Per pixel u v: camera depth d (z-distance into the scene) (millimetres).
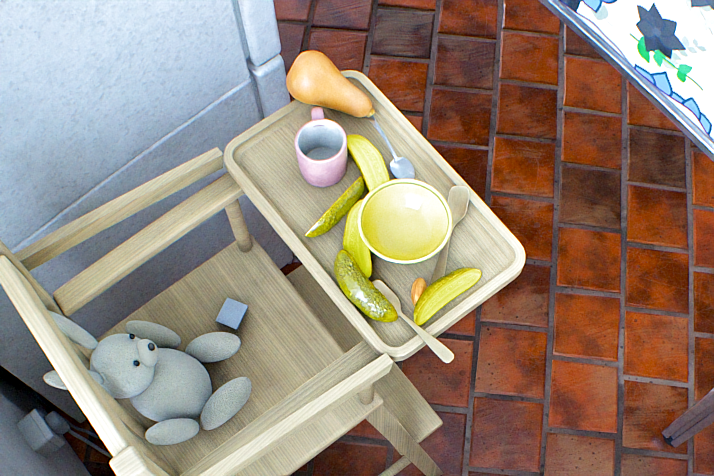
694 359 1829
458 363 1822
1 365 1366
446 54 2034
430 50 2040
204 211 1077
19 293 851
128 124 1119
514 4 2078
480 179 1941
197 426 1115
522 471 1765
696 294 1864
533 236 1901
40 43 894
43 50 906
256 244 1262
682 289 1866
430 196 1025
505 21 2063
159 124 1166
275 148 1087
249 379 1204
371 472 1762
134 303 1519
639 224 1909
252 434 998
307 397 1010
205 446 1178
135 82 1061
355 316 1011
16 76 908
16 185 1056
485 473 1761
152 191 1028
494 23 2061
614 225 1908
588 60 2031
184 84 1133
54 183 1107
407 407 1497
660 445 1773
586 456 1768
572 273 1877
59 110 1004
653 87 1075
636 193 1930
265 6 1113
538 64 2026
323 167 1019
